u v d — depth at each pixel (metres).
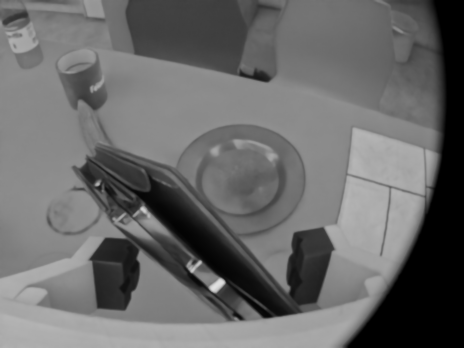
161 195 0.085
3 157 0.620
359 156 0.384
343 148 0.411
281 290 0.058
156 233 0.061
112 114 0.639
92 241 0.093
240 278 0.088
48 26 2.838
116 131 0.600
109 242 0.091
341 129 0.439
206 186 0.452
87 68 0.604
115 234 0.438
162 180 0.065
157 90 0.659
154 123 0.590
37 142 0.630
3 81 0.838
